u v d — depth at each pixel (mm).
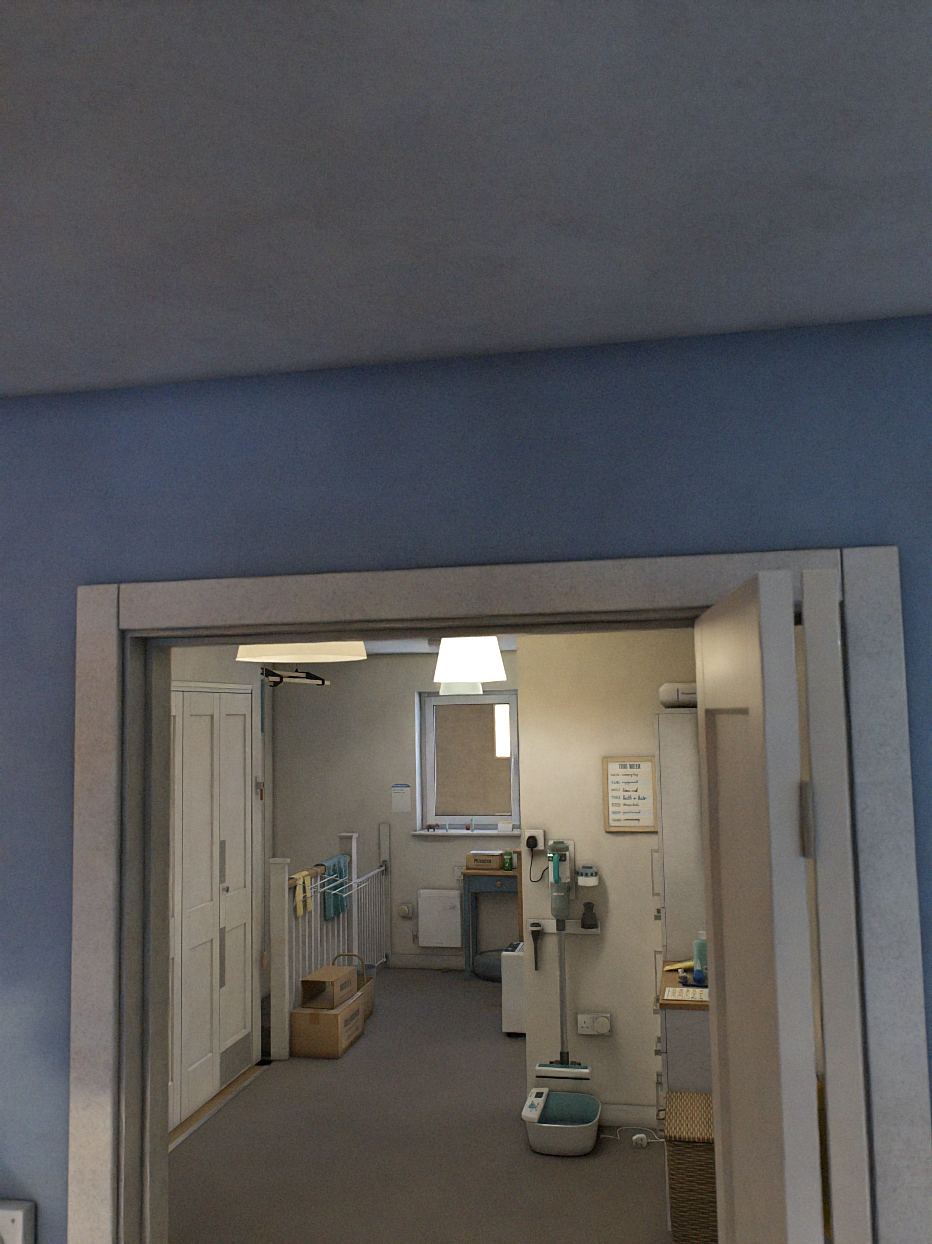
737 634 953
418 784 7858
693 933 4194
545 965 4820
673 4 684
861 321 1251
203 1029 5074
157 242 1010
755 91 782
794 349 1265
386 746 7872
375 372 1374
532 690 4941
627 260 1071
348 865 6907
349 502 1366
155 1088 1415
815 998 1864
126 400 1446
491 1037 6004
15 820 1427
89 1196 1342
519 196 934
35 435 1471
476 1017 6404
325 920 6390
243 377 1413
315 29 702
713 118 817
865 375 1245
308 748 7997
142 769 1436
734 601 966
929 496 1219
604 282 1125
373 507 1359
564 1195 4026
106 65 736
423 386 1359
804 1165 800
